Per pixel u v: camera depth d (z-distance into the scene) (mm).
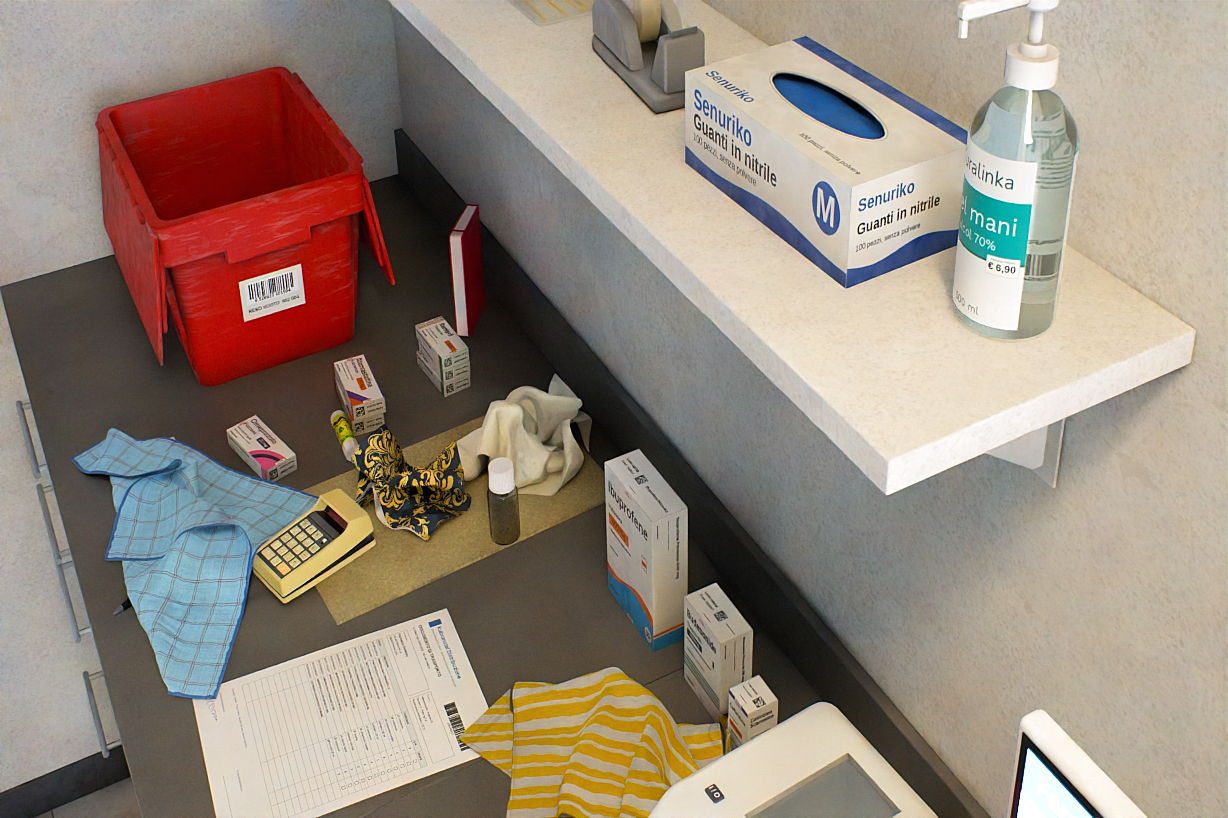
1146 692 1080
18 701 2568
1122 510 1059
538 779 1446
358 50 2392
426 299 2184
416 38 2310
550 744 1477
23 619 2509
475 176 2201
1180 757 1063
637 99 1266
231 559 1697
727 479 1646
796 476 1496
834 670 1480
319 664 1587
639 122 1229
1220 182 908
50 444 1927
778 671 1557
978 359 933
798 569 1539
